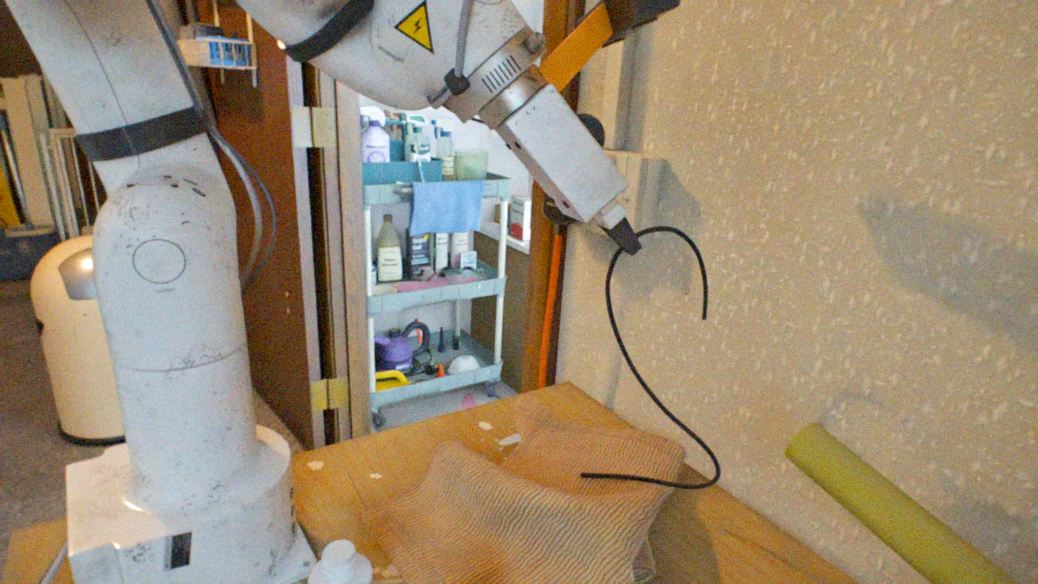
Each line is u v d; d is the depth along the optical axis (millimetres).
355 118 1608
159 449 381
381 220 2253
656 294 618
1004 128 355
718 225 540
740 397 546
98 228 344
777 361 508
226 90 1878
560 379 789
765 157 491
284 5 366
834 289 457
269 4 365
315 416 1816
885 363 432
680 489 559
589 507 443
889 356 429
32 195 3384
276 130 1612
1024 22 341
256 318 2073
